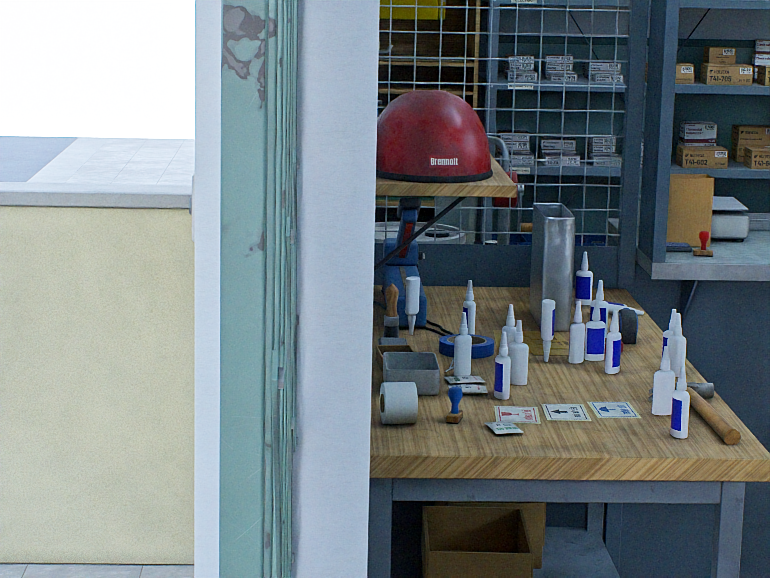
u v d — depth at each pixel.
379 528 2.857
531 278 3.881
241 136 0.739
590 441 2.904
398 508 4.308
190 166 12.243
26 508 4.462
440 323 3.770
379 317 3.816
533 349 3.539
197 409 1.948
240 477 0.770
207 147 1.889
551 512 4.326
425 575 3.636
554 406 3.112
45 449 4.432
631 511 4.333
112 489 4.460
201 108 1.880
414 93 2.854
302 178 1.900
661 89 3.923
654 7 4.017
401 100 2.847
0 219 4.308
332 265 1.921
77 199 4.290
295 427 1.893
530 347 3.556
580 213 6.597
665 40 3.896
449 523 3.921
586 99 6.510
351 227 1.913
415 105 2.813
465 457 2.807
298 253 1.916
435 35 6.422
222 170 0.743
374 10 1.866
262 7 0.729
